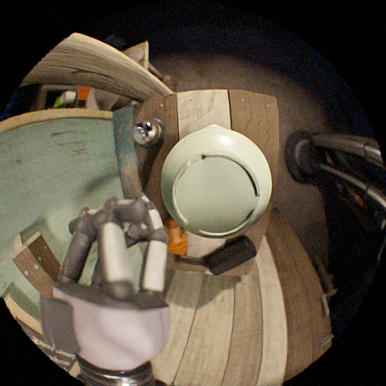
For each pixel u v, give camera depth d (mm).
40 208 131
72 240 73
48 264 122
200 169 164
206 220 193
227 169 156
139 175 356
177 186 181
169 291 478
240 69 598
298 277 396
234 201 171
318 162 638
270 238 707
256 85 642
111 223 76
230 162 151
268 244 665
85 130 211
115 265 57
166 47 573
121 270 57
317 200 890
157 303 65
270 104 187
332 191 730
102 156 288
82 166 229
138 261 484
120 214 82
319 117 522
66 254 66
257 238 347
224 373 122
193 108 242
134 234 111
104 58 72
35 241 103
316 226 999
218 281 507
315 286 299
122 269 58
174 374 135
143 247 481
